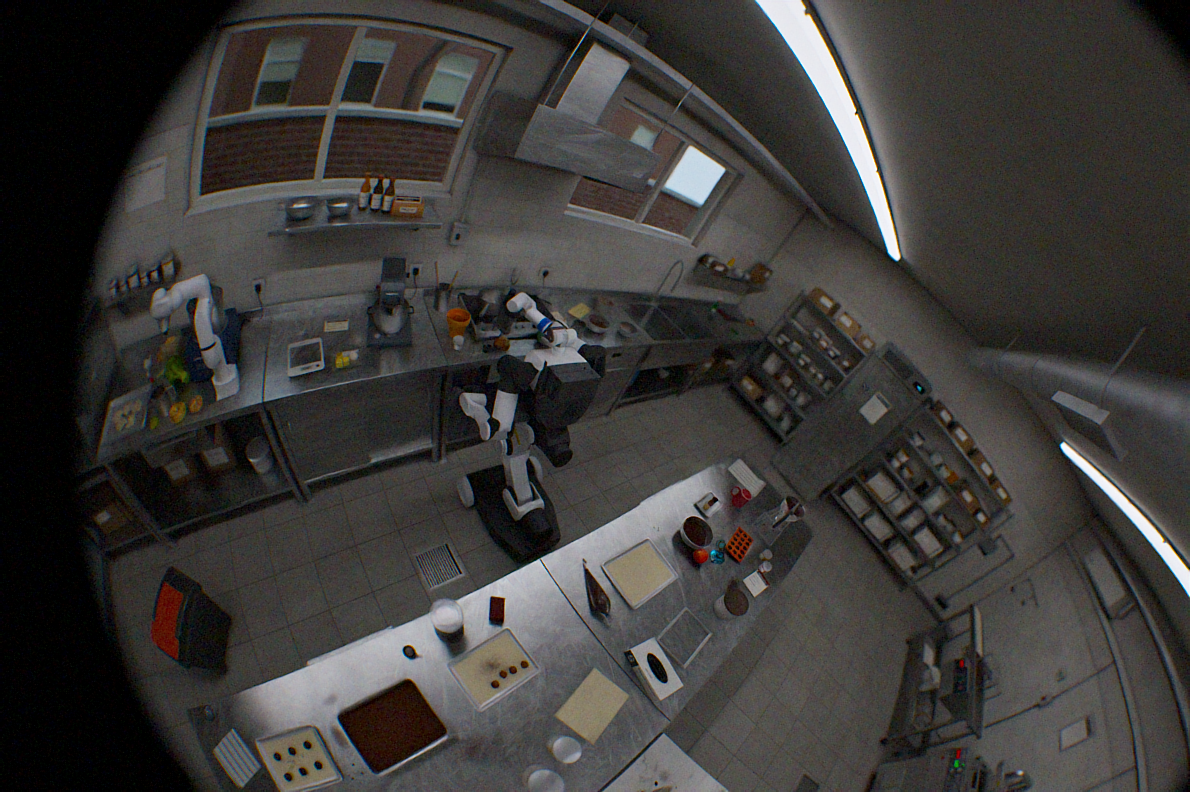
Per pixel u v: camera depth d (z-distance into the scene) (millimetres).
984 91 346
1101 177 242
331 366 1085
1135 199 188
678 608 1382
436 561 1662
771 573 1803
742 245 3770
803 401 4393
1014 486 3140
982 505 3427
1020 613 2623
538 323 1631
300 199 717
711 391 4777
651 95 1643
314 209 765
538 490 2211
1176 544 491
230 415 620
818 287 3905
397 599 1354
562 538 2250
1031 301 1085
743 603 1438
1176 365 292
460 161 1325
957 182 841
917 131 739
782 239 4224
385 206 1066
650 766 838
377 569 1377
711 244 3404
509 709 777
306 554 1110
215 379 544
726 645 1357
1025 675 1859
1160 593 763
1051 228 556
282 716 277
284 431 957
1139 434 342
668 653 1203
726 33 792
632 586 1344
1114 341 583
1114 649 1043
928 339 3534
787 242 4266
